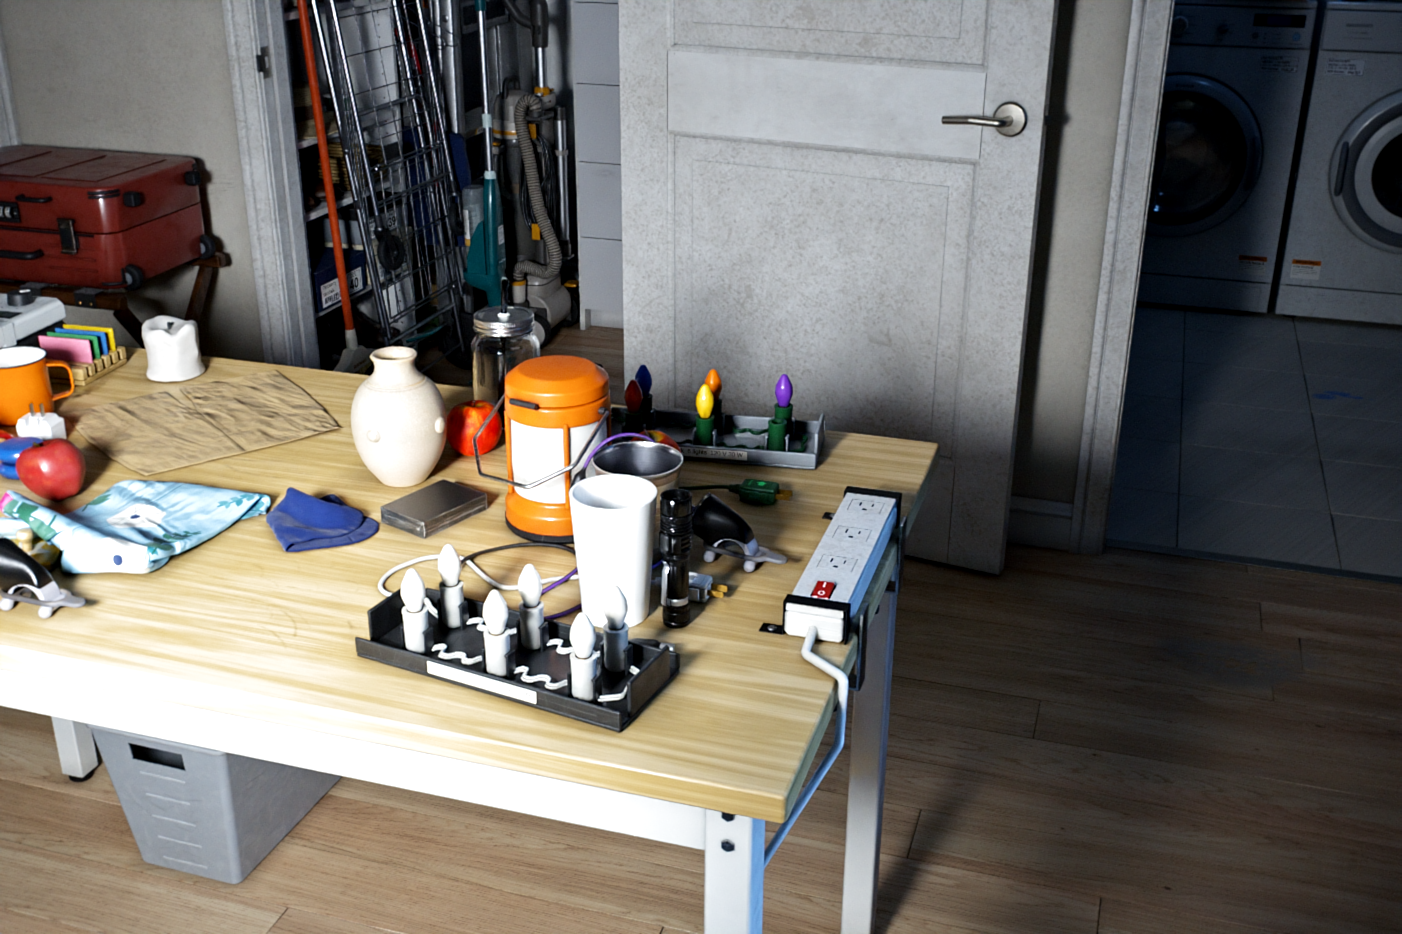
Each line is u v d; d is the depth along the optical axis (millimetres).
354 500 1605
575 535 1325
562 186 4311
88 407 1864
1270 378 4175
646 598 1351
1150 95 2758
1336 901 2111
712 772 1138
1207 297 4731
